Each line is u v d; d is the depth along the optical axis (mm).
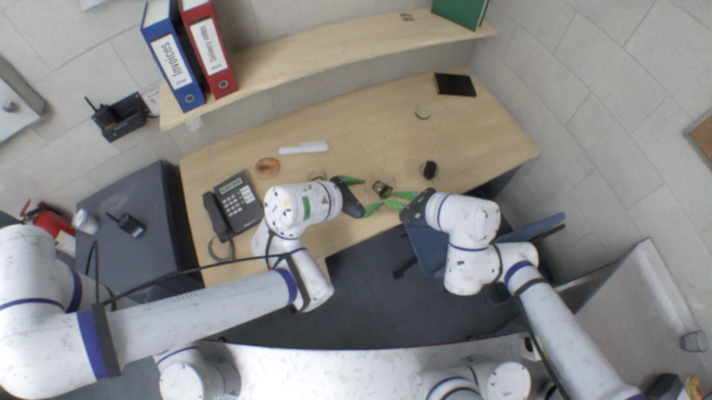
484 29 1015
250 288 543
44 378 215
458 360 977
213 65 684
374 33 946
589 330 715
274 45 906
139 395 1249
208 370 767
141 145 995
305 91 1218
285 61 862
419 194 840
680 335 668
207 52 643
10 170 673
